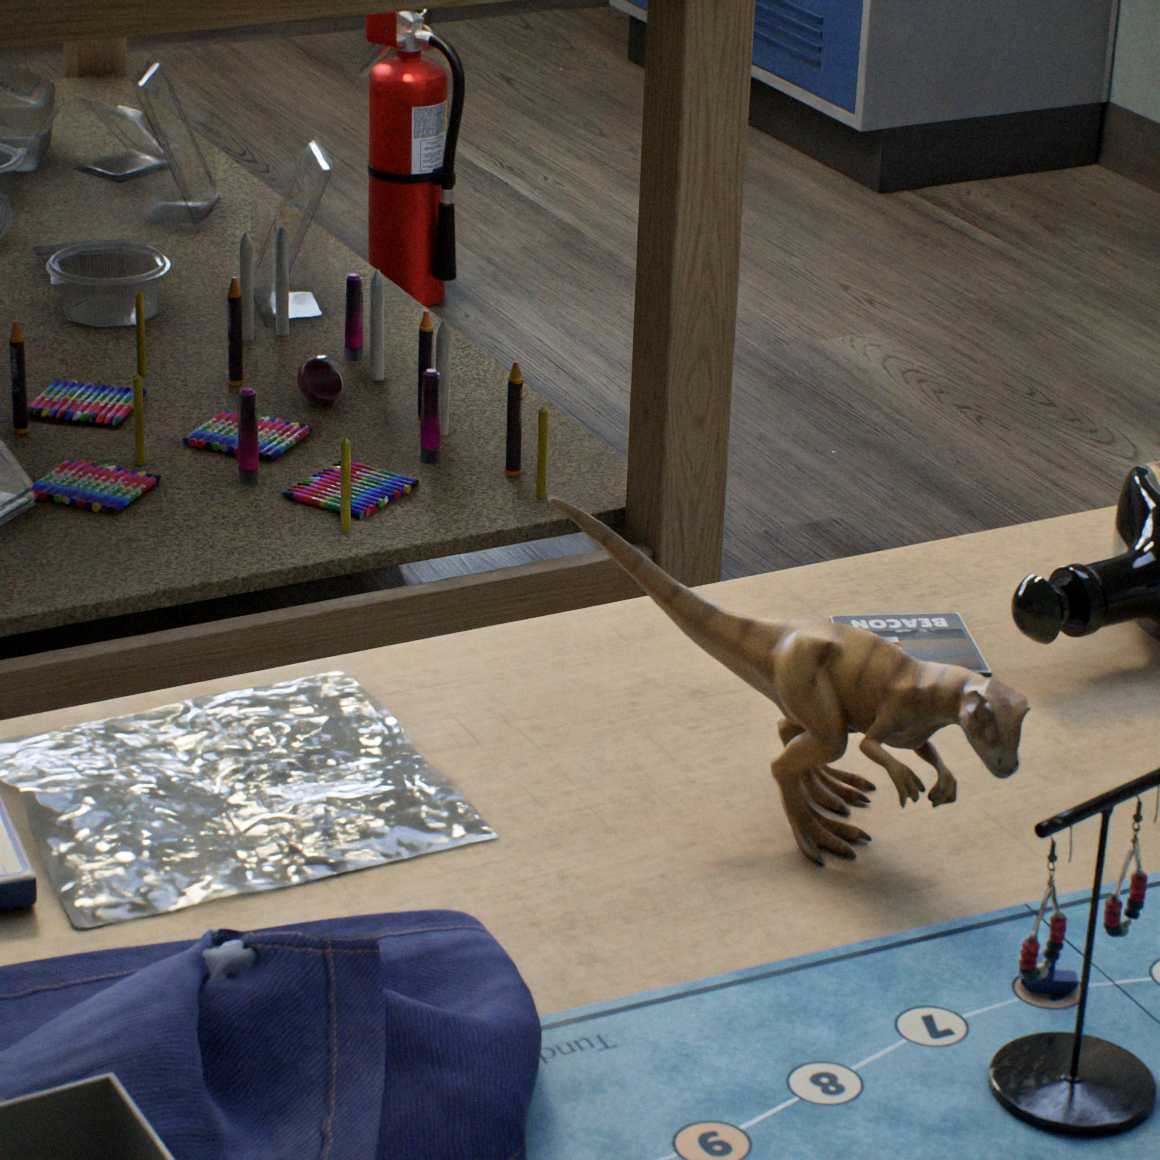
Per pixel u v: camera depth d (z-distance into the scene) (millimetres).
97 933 1111
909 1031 1065
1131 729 1287
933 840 1194
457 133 3816
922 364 3796
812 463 3487
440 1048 998
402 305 3268
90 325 3174
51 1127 878
